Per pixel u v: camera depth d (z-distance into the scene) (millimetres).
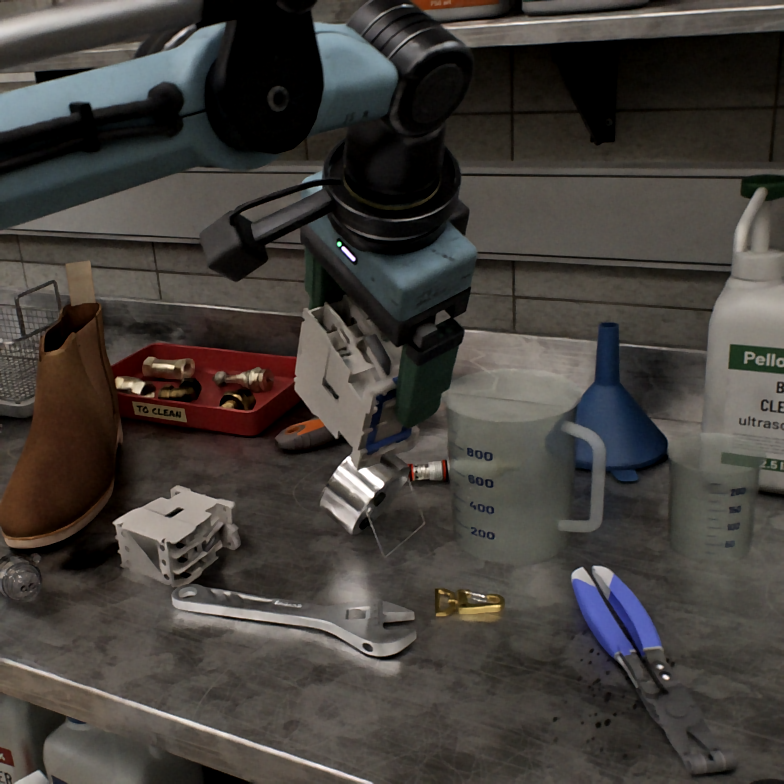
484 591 815
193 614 822
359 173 489
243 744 680
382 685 719
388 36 438
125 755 1004
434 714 686
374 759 652
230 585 857
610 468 977
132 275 1402
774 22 733
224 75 361
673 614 765
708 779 611
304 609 798
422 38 433
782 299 855
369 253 519
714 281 1018
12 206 351
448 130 1097
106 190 376
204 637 792
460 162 1096
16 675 786
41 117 348
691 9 771
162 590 860
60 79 358
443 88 445
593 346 1090
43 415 1015
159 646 786
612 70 985
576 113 1024
